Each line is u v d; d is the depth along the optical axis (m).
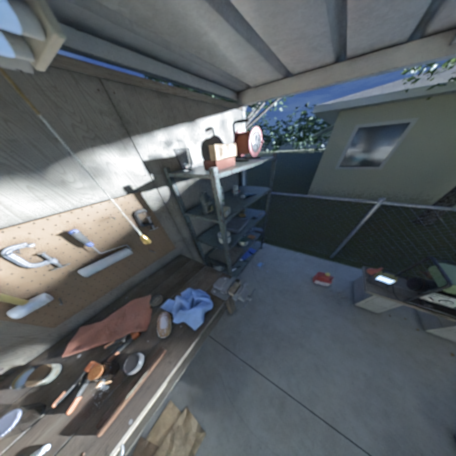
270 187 1.521
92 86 0.523
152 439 0.880
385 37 0.659
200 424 0.915
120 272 0.864
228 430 0.888
